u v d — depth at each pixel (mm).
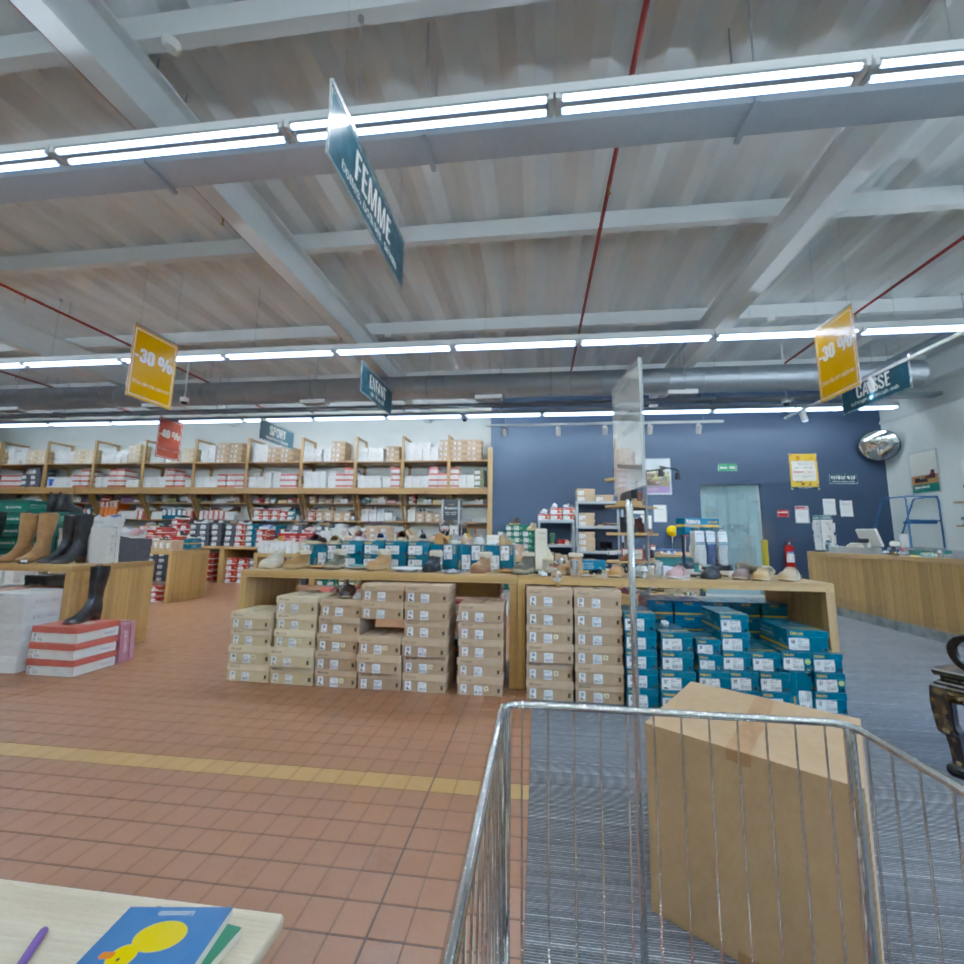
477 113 2292
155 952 575
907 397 6987
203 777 1853
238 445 9841
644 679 2700
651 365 7686
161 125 2848
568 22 2657
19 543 3832
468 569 3580
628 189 3859
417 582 3186
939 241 4478
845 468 8073
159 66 2885
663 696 2645
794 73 2047
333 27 2503
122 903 682
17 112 3216
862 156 2889
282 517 9636
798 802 1031
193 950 578
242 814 1613
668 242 4532
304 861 1385
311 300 4751
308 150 2635
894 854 1450
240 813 1618
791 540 8004
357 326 5955
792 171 3691
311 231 4485
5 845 1438
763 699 1489
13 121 3304
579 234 4184
